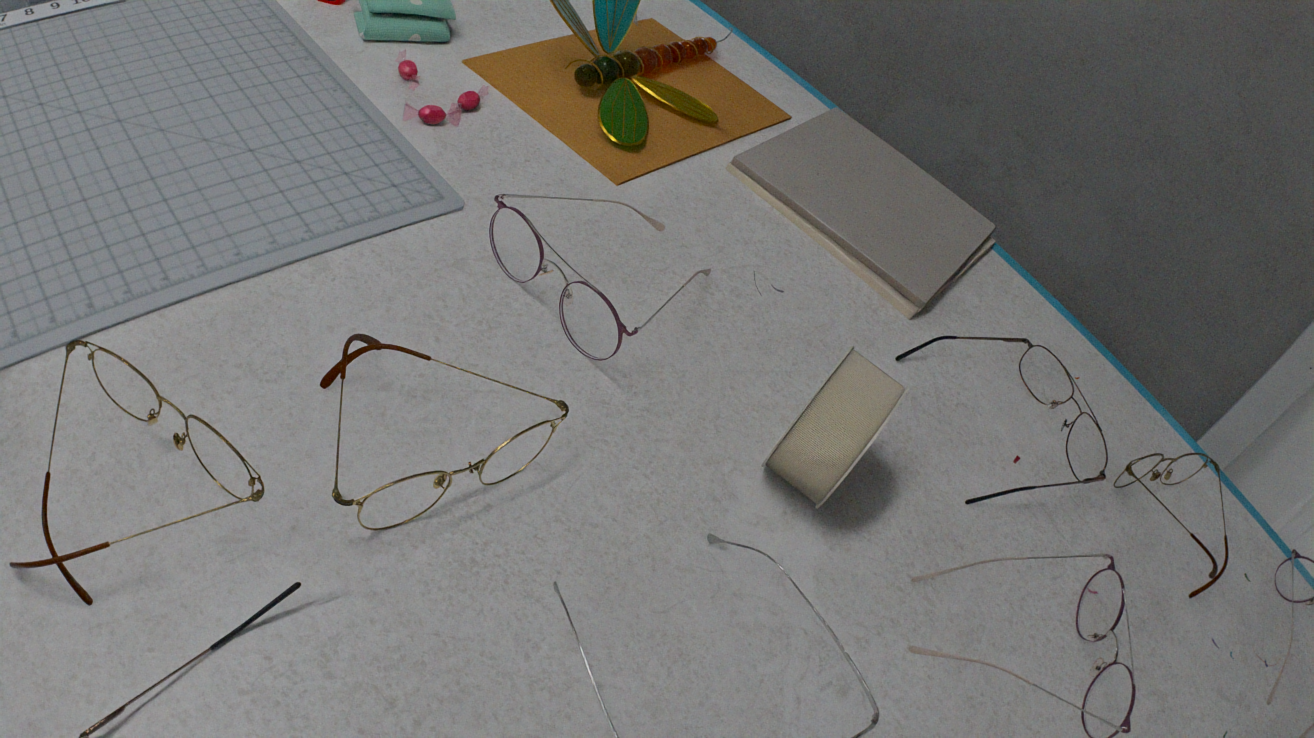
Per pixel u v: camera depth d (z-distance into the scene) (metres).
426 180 0.642
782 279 0.702
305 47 0.709
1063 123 1.261
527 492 0.502
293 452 0.469
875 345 0.687
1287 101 0.989
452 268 0.596
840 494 0.575
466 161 0.675
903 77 1.432
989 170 1.383
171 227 0.536
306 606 0.416
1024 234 1.377
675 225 0.703
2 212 0.496
